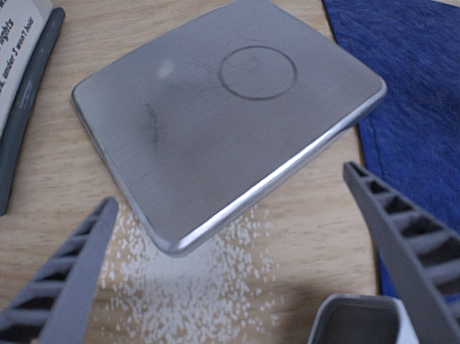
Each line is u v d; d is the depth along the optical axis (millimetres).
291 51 207
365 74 194
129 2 281
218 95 190
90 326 145
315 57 203
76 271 73
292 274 156
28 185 186
